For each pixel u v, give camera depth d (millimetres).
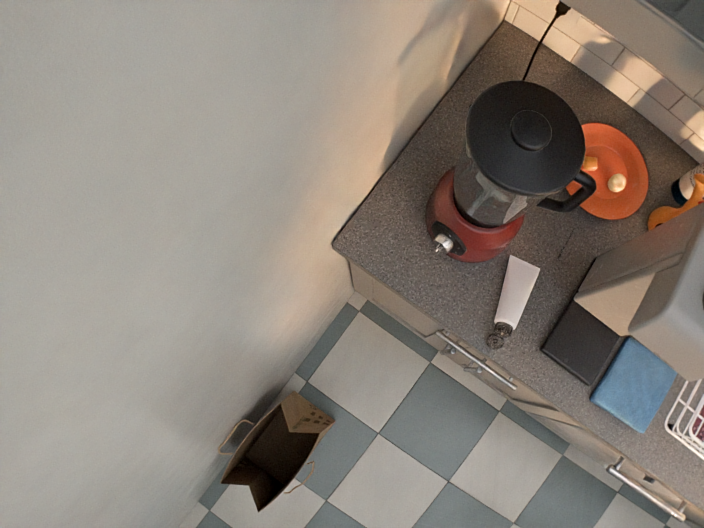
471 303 922
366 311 1839
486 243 820
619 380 871
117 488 675
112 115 246
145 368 511
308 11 351
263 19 310
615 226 943
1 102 172
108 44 209
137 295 400
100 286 338
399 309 1489
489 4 829
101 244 310
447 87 984
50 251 264
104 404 463
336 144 616
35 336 294
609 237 939
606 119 986
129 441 602
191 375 681
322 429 1465
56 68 189
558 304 918
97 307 351
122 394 492
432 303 924
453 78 979
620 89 970
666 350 544
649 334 545
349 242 948
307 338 1521
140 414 582
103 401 457
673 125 935
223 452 1480
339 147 634
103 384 436
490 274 931
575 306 894
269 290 776
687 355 521
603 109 990
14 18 152
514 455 1729
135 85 247
